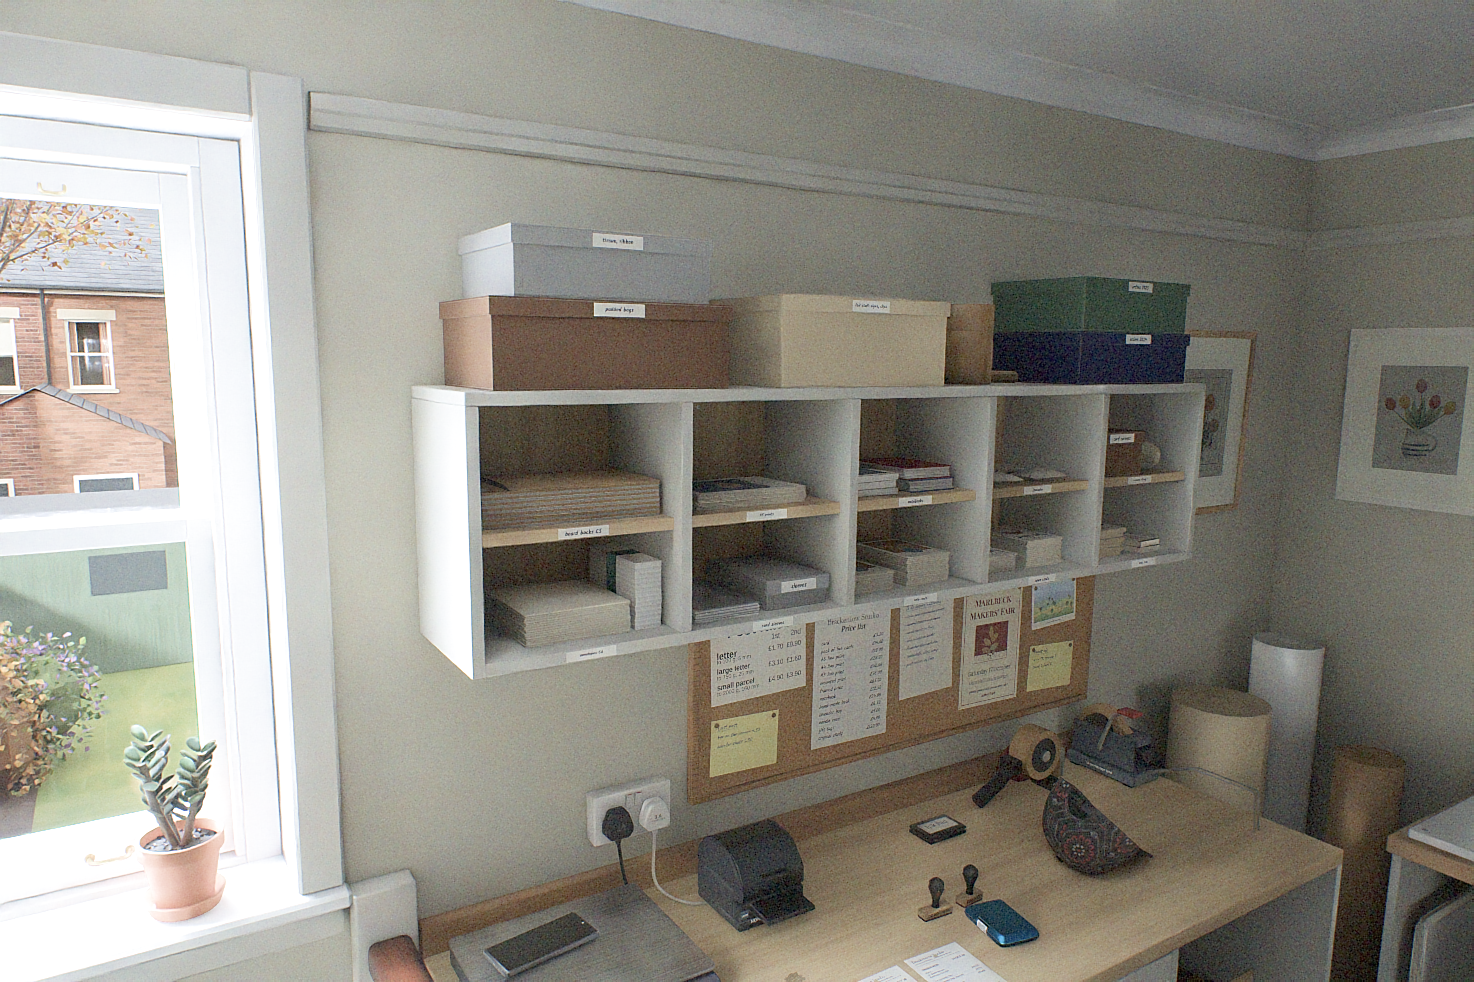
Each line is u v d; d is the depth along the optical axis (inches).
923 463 69.45
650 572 56.59
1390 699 98.98
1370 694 100.54
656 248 52.73
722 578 64.97
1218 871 70.86
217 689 58.09
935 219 75.21
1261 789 90.73
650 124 61.64
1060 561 76.35
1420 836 73.88
